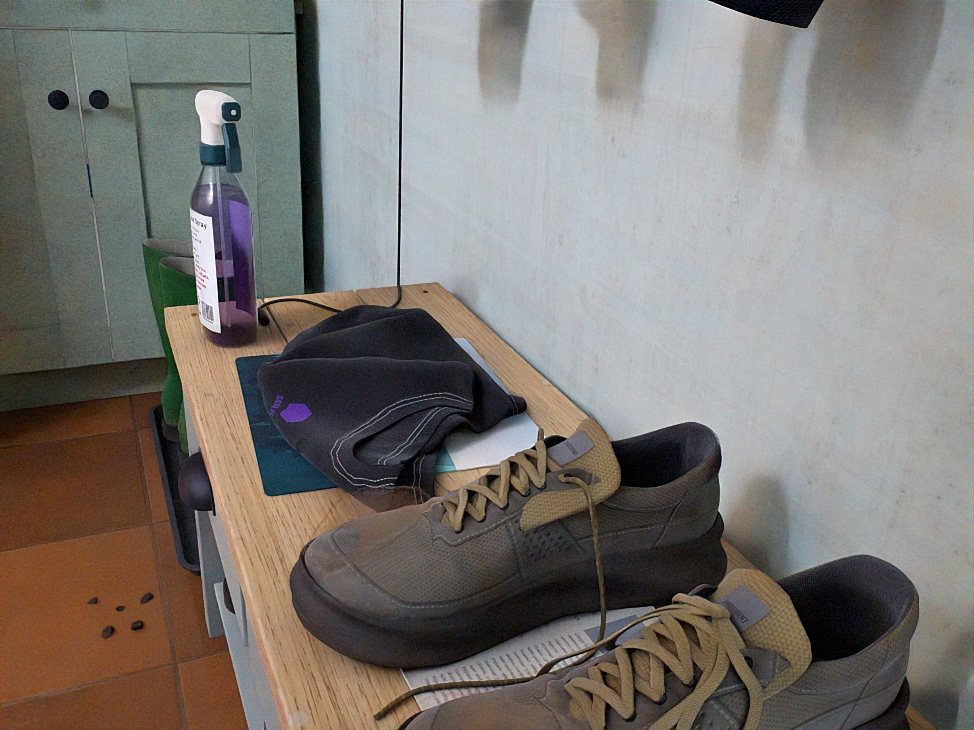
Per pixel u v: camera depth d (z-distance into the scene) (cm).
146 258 151.5
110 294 168.1
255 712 97.4
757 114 62.2
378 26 135.1
